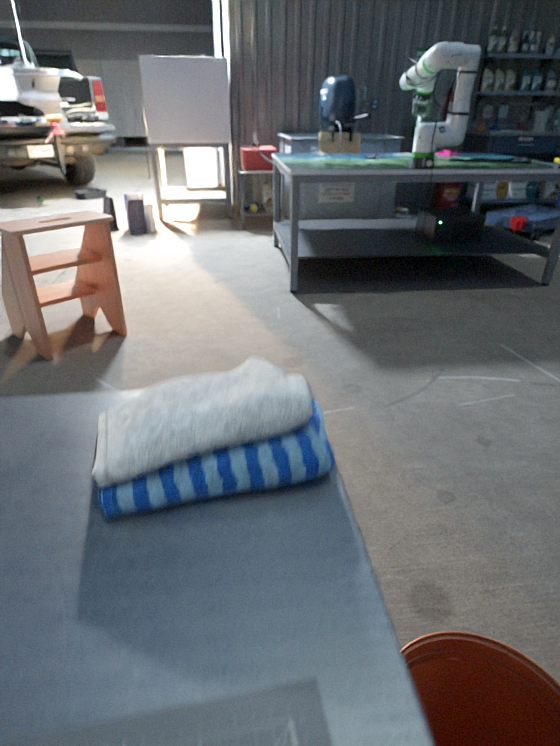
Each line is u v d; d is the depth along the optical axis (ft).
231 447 1.386
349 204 16.080
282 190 16.838
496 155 12.792
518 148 16.977
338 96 14.392
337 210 16.128
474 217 11.417
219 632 1.028
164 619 1.053
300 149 15.075
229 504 1.360
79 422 1.710
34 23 39.630
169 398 1.484
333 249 11.030
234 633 1.026
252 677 0.947
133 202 15.179
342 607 1.081
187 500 1.373
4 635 1.019
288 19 16.106
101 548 1.222
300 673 0.954
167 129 16.093
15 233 6.741
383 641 1.013
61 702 0.905
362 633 1.028
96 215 7.725
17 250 6.982
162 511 1.335
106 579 1.142
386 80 17.332
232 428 1.341
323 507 1.352
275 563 1.185
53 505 1.353
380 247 11.215
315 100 17.366
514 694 2.524
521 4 16.696
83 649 0.994
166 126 16.046
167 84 15.477
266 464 1.360
